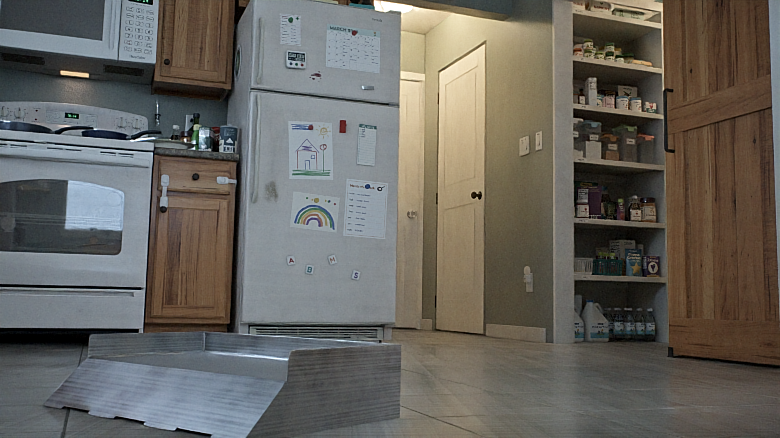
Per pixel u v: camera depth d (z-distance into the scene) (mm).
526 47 4889
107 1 3761
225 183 3675
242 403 1285
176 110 4260
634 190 5172
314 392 1332
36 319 3311
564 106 4568
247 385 1320
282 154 3656
